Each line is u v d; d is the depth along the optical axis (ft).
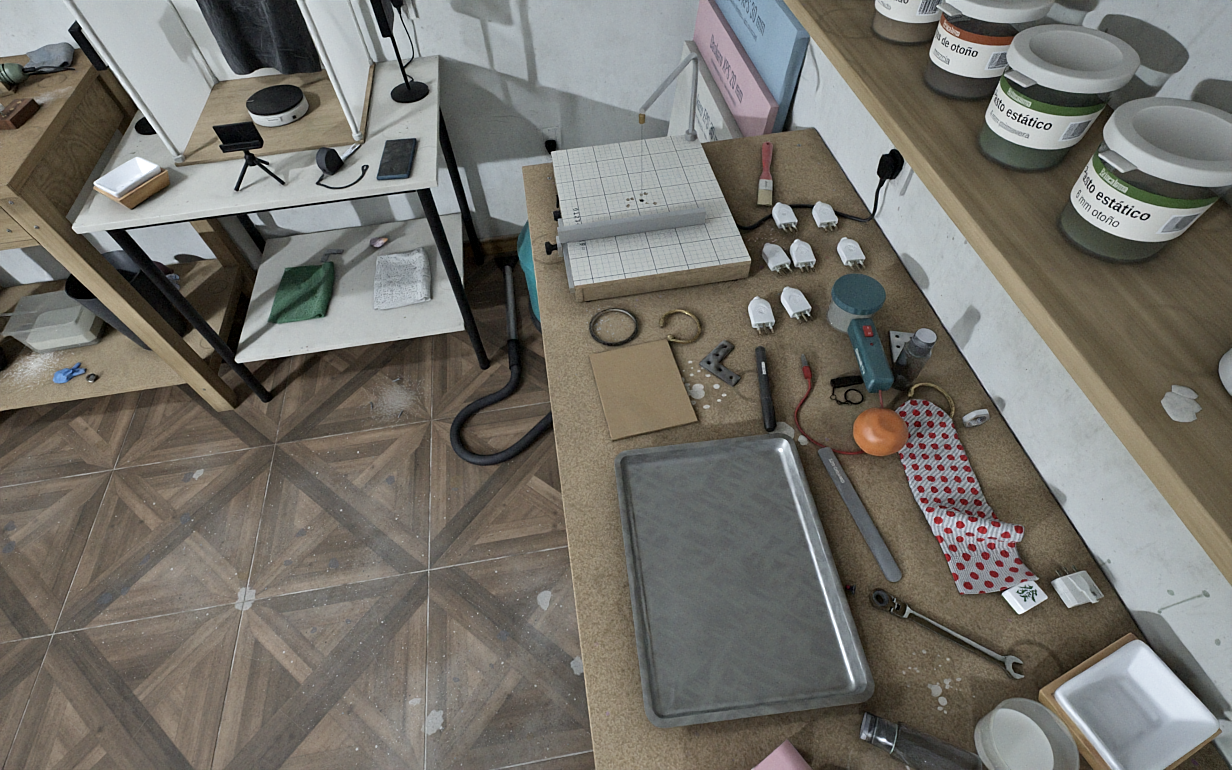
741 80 4.611
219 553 5.374
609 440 2.638
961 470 2.471
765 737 1.960
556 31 5.604
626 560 2.239
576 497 2.485
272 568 5.274
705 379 2.810
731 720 1.993
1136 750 1.825
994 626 2.131
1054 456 2.387
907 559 2.281
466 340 6.726
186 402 6.375
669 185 3.453
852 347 2.887
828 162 3.746
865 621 2.157
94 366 6.027
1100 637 2.096
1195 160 1.287
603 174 3.538
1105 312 1.425
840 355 2.861
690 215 3.180
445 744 4.437
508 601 5.026
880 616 2.165
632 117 6.417
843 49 2.202
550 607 4.984
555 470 5.728
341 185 4.462
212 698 4.681
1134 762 1.784
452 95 5.924
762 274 3.197
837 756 1.922
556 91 6.059
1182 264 1.506
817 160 3.763
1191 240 1.555
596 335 2.994
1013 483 2.445
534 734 4.452
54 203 4.442
